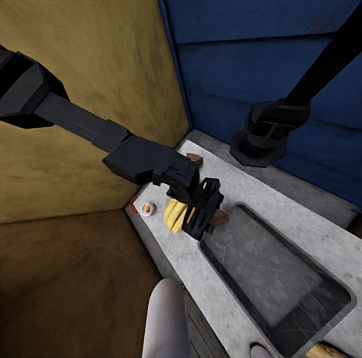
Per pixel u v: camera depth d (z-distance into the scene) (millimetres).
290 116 219
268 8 367
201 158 374
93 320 584
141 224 1373
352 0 276
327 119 496
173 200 360
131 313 711
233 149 396
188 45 657
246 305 240
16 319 451
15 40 364
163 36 655
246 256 290
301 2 322
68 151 660
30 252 625
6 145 481
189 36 606
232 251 305
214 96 844
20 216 685
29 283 541
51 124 137
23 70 124
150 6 541
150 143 125
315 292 225
